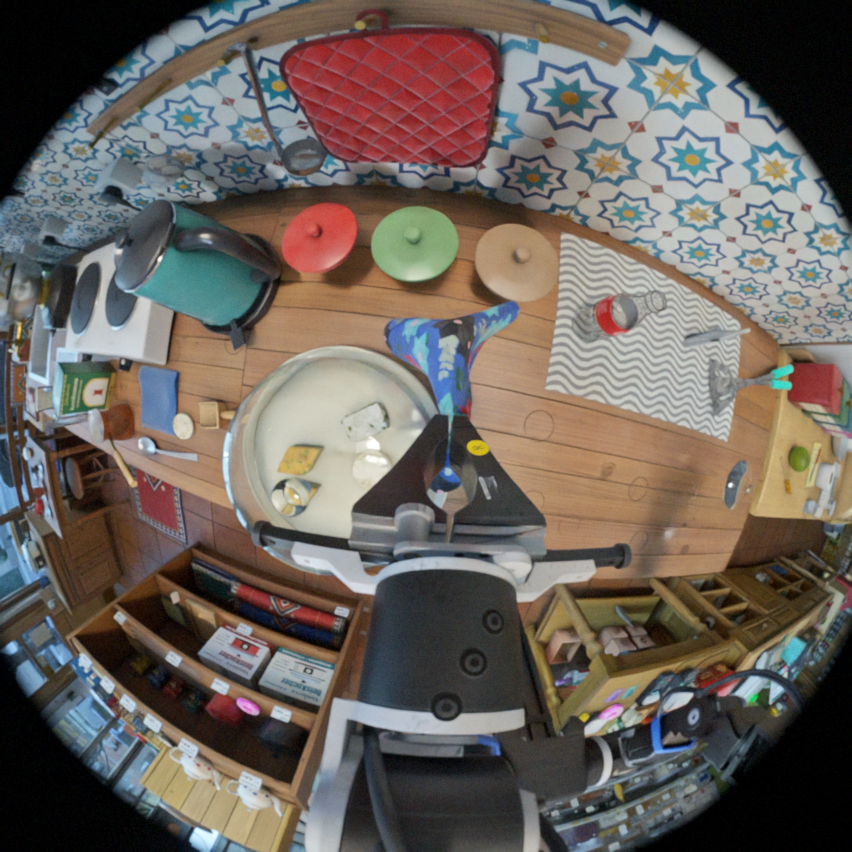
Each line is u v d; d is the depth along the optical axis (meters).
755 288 0.255
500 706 0.055
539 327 0.393
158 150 0.188
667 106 0.088
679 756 0.861
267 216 0.386
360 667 1.605
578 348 0.392
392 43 0.089
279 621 1.348
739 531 0.414
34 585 0.783
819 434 0.347
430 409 0.324
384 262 0.271
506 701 0.057
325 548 0.115
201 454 0.457
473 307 0.395
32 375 0.490
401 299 0.399
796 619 0.499
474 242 0.379
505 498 0.129
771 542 1.293
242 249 0.246
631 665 0.704
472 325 0.213
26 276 0.197
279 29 0.064
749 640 0.577
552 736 0.269
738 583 1.064
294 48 0.082
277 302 0.409
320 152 0.247
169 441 0.459
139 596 0.942
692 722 0.121
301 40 0.088
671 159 0.150
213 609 1.077
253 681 0.857
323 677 0.972
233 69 0.102
